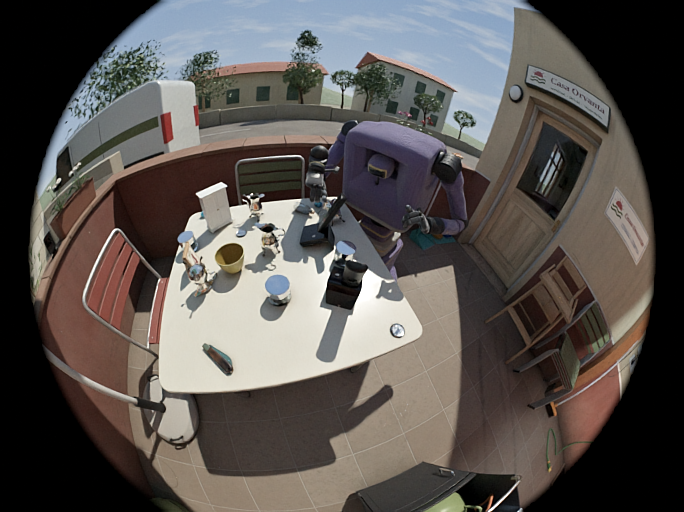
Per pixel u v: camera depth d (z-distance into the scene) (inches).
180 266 21.10
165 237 48.68
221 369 14.10
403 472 20.80
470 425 30.09
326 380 39.12
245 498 11.97
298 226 30.78
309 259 26.15
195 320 16.78
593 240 22.86
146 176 32.50
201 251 23.72
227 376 13.80
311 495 16.86
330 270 25.37
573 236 31.52
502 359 44.86
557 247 38.79
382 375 41.50
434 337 50.53
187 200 44.47
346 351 18.08
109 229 26.23
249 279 22.20
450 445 26.60
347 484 20.13
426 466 19.53
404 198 29.59
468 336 51.36
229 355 15.34
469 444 25.64
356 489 19.07
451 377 41.43
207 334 16.15
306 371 15.99
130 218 36.89
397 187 30.26
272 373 15.19
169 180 37.52
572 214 30.75
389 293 24.12
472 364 44.19
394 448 27.60
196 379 12.49
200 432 21.90
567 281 34.57
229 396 31.17
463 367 43.58
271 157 42.40
